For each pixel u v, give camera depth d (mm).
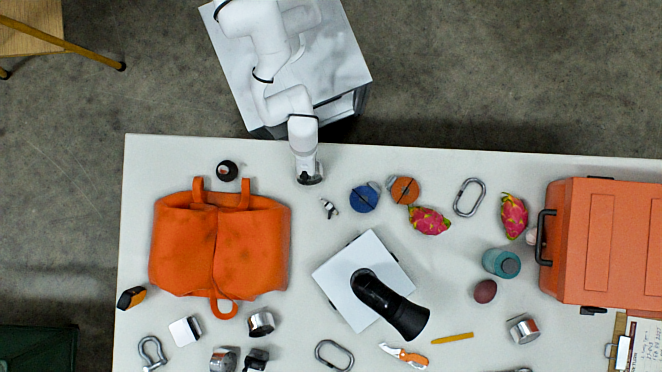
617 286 1973
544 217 2217
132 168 2249
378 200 2239
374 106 3165
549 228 2156
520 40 3163
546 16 3163
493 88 3161
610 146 3151
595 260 1971
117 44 3182
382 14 3171
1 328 2955
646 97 3153
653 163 2232
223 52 2346
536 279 2230
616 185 1978
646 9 3159
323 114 3017
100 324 3163
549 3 3164
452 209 2236
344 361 2232
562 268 2006
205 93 3174
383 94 3166
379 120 3164
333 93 2339
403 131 3162
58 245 3171
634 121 3152
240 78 2344
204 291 2222
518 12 3165
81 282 3167
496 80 3161
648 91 3153
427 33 3168
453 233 2235
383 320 2233
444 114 3161
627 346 2211
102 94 3179
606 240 1972
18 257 3172
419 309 1953
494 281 2198
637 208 1976
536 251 2112
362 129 3164
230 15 1749
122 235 2246
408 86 3165
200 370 2237
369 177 2240
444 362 2229
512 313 2229
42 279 3169
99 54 3182
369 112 3165
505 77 3161
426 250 2235
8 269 3171
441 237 2235
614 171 2232
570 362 2225
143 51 3180
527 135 3156
